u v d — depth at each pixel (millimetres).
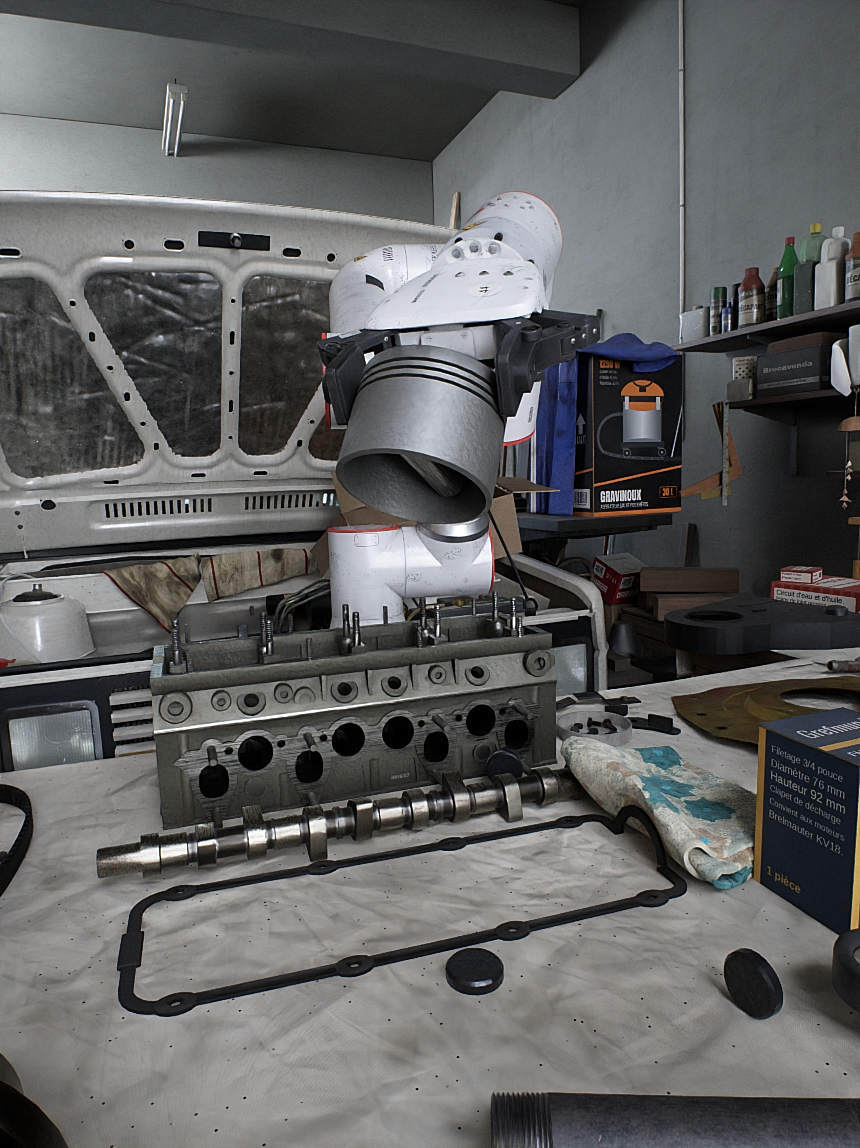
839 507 2872
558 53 4122
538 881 566
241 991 448
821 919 496
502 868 586
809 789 499
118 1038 416
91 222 1638
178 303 1842
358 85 4934
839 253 2524
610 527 2796
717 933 493
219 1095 375
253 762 781
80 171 5278
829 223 2802
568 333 387
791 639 1223
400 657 732
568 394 2876
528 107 4741
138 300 1804
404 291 449
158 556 2294
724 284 3328
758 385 2840
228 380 2008
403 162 6129
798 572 1458
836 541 2897
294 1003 441
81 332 1793
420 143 5866
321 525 2431
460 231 504
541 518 2847
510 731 816
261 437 2175
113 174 5358
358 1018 427
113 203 1612
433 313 409
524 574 2177
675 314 3643
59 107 5037
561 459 2919
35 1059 401
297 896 556
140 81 4758
